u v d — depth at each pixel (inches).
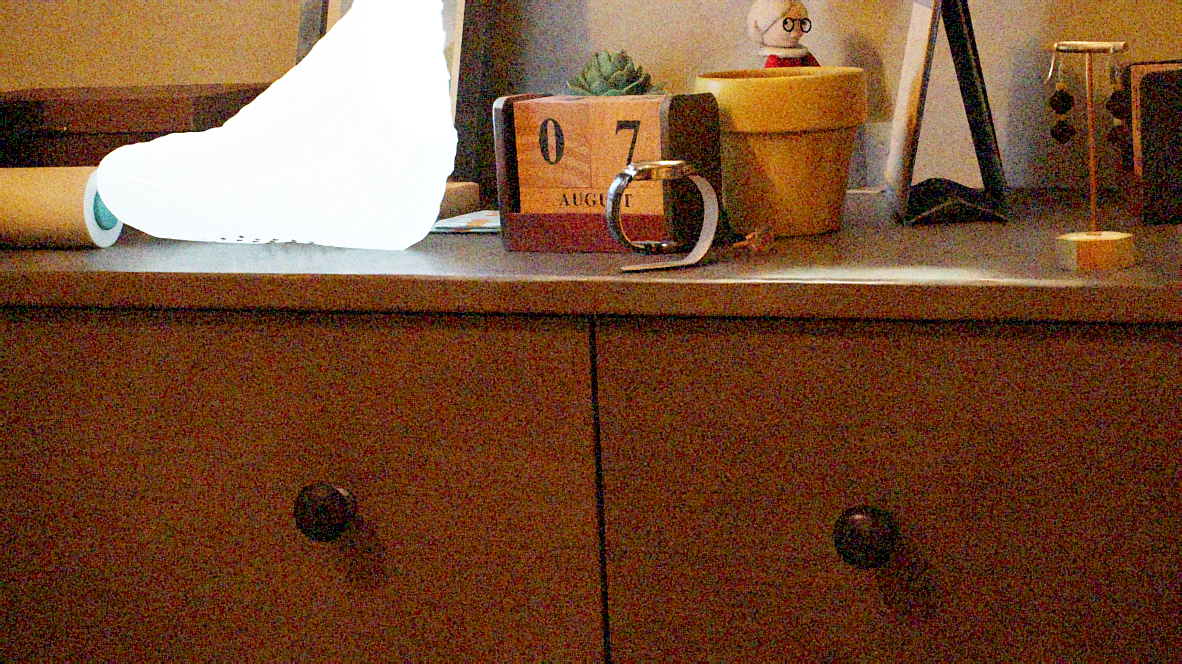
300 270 71.37
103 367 73.90
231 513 72.87
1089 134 64.95
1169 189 72.44
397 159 73.10
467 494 70.16
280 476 72.18
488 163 90.27
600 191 72.23
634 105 71.53
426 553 70.79
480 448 69.88
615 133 71.85
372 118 73.39
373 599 71.52
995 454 64.79
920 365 65.25
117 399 73.84
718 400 67.29
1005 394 64.54
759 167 73.25
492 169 90.24
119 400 73.82
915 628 65.99
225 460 72.76
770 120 72.65
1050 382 64.10
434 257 72.78
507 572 69.96
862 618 66.47
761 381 66.82
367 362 70.85
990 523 65.01
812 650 67.05
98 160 84.91
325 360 71.31
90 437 74.29
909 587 65.94
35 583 75.46
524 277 68.43
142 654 74.39
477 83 84.85
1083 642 64.46
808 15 85.60
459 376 69.90
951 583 65.53
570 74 88.84
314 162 73.84
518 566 69.83
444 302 69.29
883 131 84.57
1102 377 63.63
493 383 69.55
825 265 67.67
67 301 73.54
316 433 71.64
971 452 65.00
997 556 65.03
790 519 66.91
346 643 71.96
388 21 73.44
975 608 65.37
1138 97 75.04
